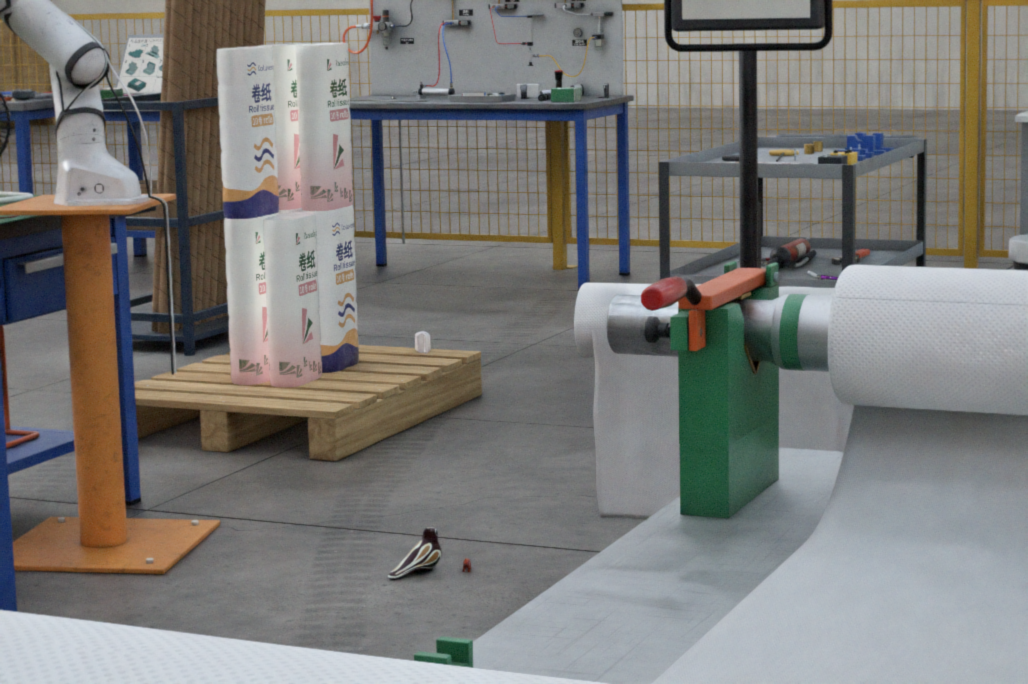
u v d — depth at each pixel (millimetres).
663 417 3913
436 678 652
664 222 5920
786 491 2151
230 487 5726
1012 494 1981
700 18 3170
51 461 6086
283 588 4765
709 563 1897
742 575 1857
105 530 5087
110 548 5083
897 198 12458
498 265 9972
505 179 14141
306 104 6427
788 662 1620
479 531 5216
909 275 2002
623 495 3971
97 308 4999
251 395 6252
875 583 1821
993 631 1682
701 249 10377
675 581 1843
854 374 1999
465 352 6867
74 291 4991
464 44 9664
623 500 3973
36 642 695
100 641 695
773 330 2051
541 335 8018
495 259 10184
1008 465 2007
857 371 1996
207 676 657
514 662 1636
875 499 2016
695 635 1692
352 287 6647
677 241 9539
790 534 1987
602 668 1617
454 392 6706
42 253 5136
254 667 663
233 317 6381
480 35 9626
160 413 6455
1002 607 1744
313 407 6043
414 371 6558
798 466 2258
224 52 6236
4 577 2850
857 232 10905
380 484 5722
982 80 8882
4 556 2848
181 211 7659
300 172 6497
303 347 6370
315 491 5660
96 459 5055
